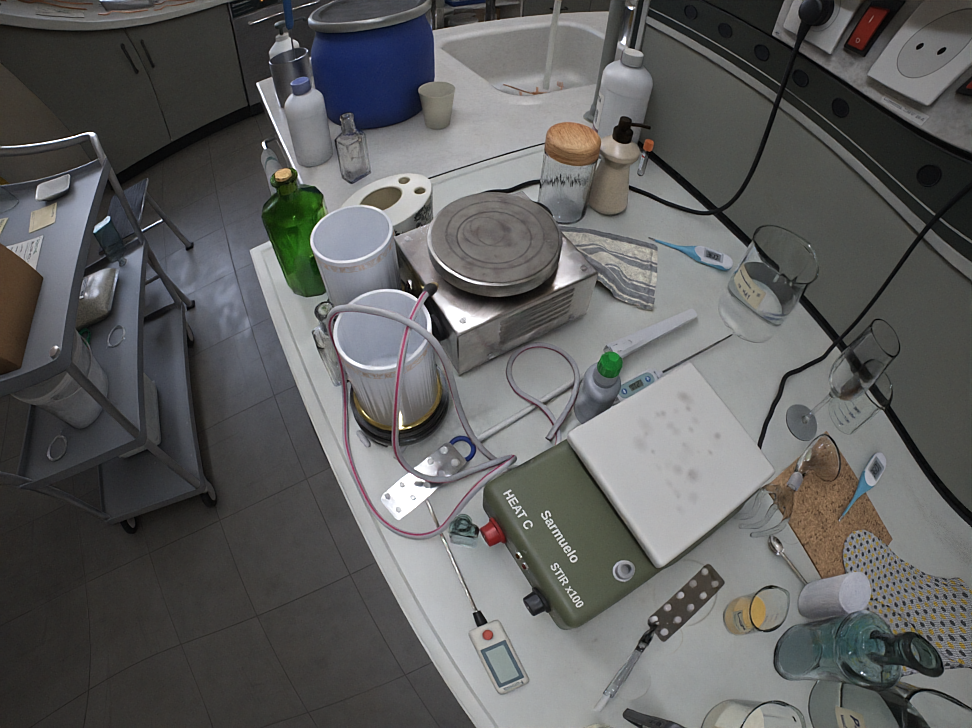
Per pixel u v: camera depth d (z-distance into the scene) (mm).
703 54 666
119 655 1064
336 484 1458
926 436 562
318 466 1484
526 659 463
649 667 456
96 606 1129
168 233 2023
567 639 475
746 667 447
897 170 464
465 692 438
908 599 462
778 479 572
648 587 507
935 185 428
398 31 769
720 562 521
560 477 493
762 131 657
